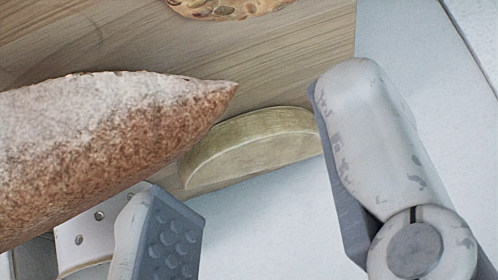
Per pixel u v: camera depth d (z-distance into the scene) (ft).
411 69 1.814
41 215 0.724
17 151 0.678
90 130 0.710
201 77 0.993
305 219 1.673
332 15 0.921
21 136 0.684
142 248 0.265
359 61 0.229
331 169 0.197
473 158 1.634
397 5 1.938
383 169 0.175
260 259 1.649
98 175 0.722
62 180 0.696
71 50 0.783
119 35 0.789
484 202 1.567
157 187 0.300
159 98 0.760
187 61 0.923
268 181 1.753
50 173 0.685
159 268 0.264
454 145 1.666
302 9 0.876
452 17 1.837
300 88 1.173
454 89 1.747
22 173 0.674
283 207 1.705
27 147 0.682
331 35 0.988
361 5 1.970
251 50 0.955
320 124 0.222
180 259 0.286
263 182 1.755
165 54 0.880
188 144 0.806
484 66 1.718
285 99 1.204
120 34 0.787
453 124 1.697
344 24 0.963
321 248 1.624
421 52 1.833
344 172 0.187
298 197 1.709
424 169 0.171
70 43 0.766
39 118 0.696
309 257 1.620
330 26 0.955
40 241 1.526
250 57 0.978
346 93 0.216
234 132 1.169
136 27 0.784
